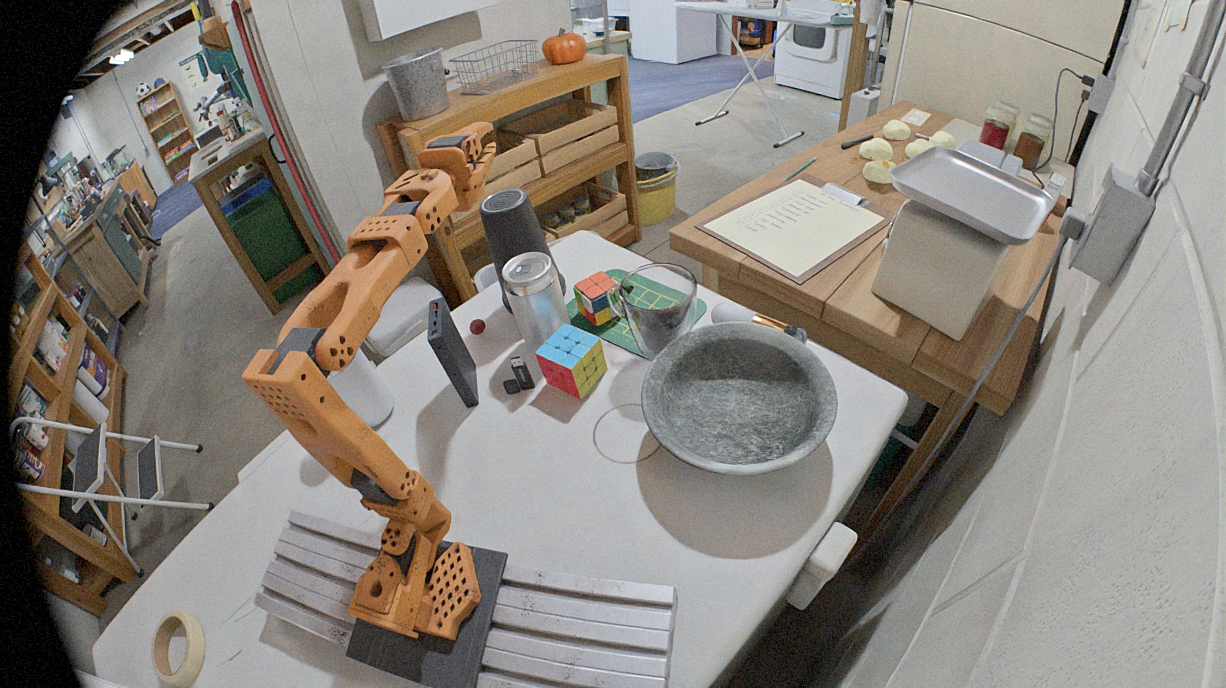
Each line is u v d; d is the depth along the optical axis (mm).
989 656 246
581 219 1907
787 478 500
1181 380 190
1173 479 160
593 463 506
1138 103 533
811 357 523
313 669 324
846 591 1218
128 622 280
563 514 466
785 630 1150
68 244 1292
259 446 1418
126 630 272
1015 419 604
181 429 1424
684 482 495
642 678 331
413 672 308
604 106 1743
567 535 451
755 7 2583
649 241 2257
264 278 1842
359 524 437
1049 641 190
